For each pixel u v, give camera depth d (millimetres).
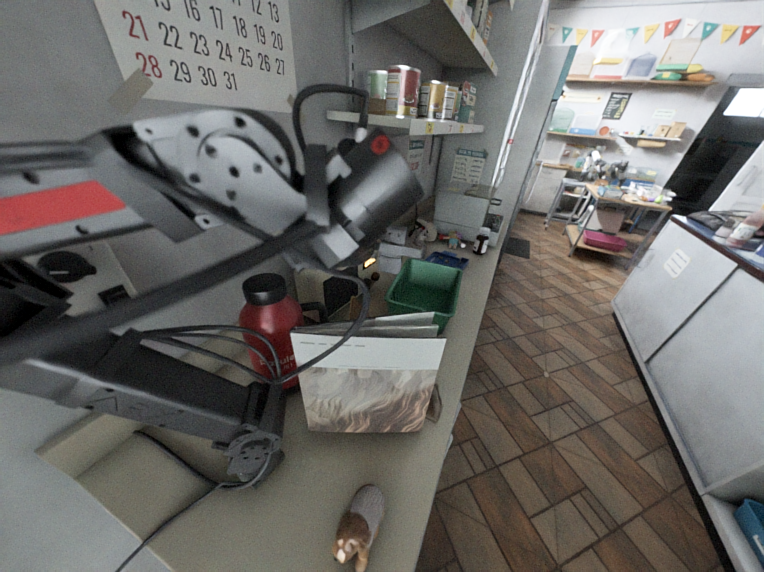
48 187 145
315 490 381
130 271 379
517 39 1186
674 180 6376
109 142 133
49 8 261
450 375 574
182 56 359
